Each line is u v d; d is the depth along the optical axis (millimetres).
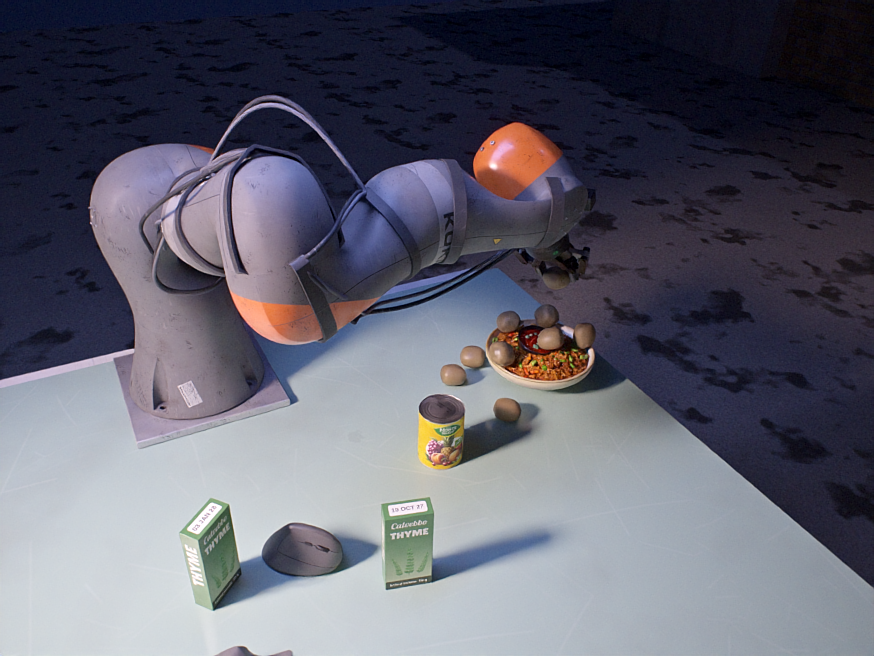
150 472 1213
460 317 1627
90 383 1398
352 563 1077
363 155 4630
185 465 1229
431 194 927
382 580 1055
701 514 1176
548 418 1357
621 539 1130
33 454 1239
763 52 6302
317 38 7090
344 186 4226
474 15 8190
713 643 989
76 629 976
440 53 6771
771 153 4893
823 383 2835
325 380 1428
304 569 1045
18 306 3096
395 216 908
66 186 4104
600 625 1006
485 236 987
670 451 1294
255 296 836
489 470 1242
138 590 1028
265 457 1250
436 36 7314
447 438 1201
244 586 1039
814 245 3800
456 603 1027
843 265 3631
